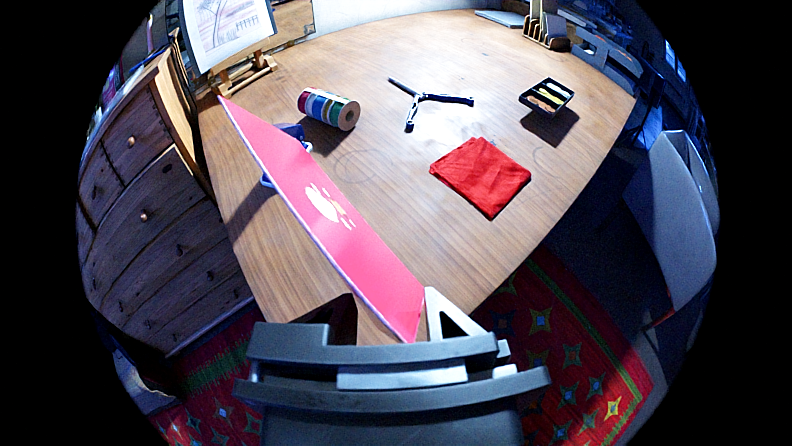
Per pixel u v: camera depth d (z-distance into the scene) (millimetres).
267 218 391
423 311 315
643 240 1162
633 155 1593
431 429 61
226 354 901
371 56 695
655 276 1021
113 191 336
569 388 795
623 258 1112
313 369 86
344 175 435
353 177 432
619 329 900
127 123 296
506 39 834
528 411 771
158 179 437
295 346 84
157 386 563
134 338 566
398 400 67
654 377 658
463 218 387
